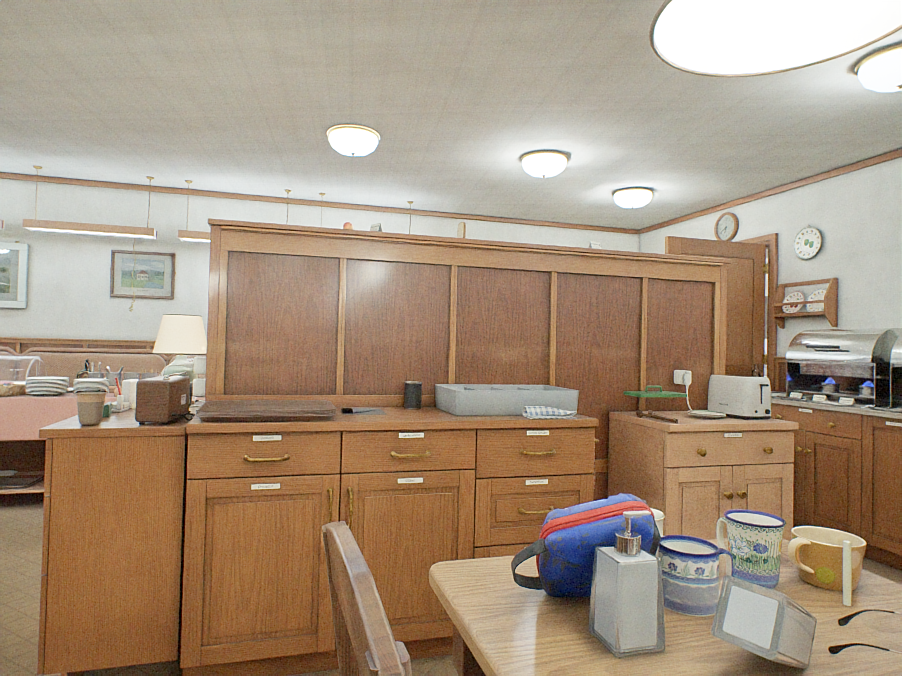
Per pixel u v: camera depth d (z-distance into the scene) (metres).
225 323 2.307
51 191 4.899
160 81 3.019
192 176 4.770
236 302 2.334
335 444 1.966
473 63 2.743
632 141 3.717
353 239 2.445
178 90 3.123
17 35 2.591
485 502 2.111
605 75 2.830
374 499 2.003
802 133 3.511
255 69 2.859
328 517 1.956
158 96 3.207
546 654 0.750
